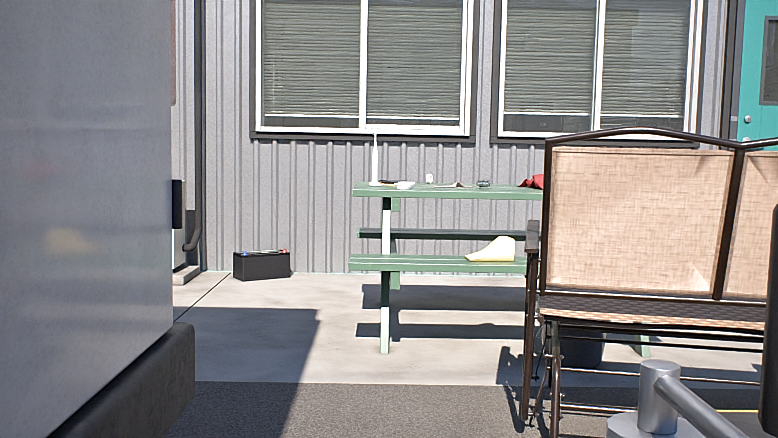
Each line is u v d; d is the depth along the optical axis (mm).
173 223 1521
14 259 861
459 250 5442
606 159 2104
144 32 1317
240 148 5333
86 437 1037
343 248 5427
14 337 865
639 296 2260
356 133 5309
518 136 5301
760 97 5305
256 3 5182
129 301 1265
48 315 953
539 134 5302
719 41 5297
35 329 918
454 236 4273
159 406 1382
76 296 1041
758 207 2079
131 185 1264
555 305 2406
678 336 2680
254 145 5322
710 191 2087
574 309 2374
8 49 838
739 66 5284
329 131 5278
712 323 2250
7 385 850
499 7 5233
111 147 1166
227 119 5323
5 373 845
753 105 5313
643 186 2115
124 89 1220
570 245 2238
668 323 2259
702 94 5314
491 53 5304
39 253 925
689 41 5294
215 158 5350
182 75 5266
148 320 1372
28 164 891
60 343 991
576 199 2172
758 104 5313
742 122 5324
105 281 1151
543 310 2350
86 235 1073
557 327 2702
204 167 5349
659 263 2206
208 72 5288
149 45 1347
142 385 1279
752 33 5262
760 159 2024
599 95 5285
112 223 1177
